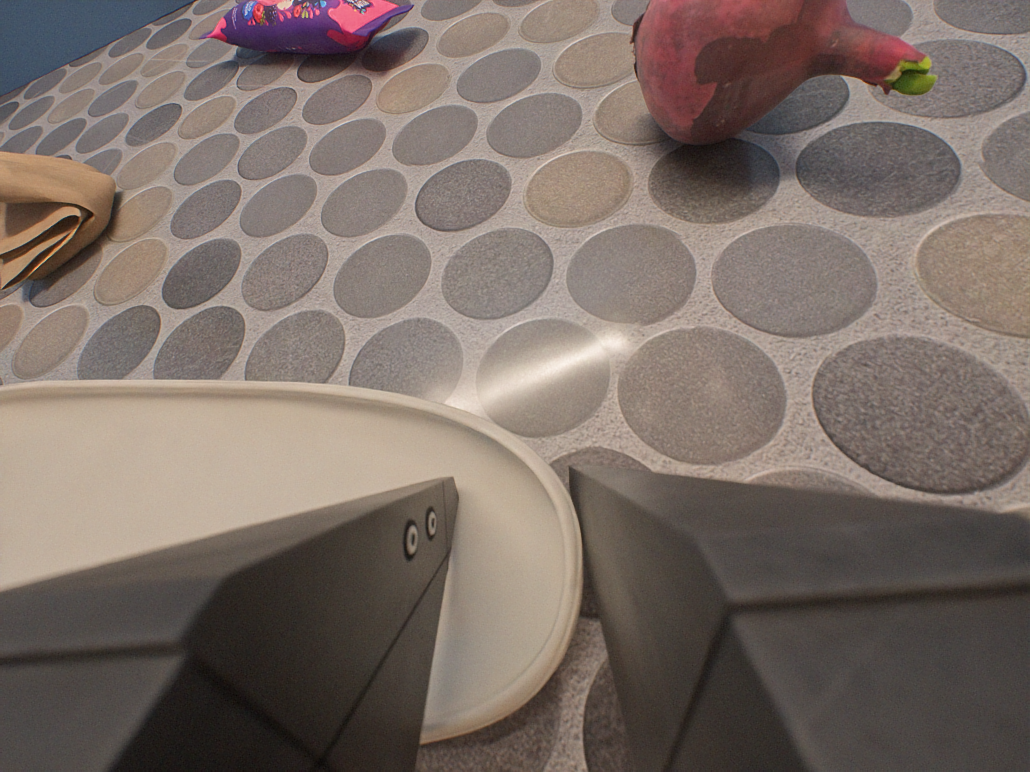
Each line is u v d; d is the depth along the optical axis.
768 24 0.114
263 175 0.238
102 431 0.169
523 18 0.244
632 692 0.055
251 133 0.262
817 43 0.121
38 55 0.393
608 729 0.099
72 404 0.174
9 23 0.369
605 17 0.224
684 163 0.168
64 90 0.376
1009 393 0.108
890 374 0.117
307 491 0.136
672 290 0.144
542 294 0.157
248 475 0.144
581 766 0.097
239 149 0.257
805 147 0.157
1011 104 0.144
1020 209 0.128
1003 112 0.144
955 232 0.130
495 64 0.230
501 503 0.118
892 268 0.130
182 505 0.145
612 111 0.191
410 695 0.064
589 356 0.141
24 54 0.389
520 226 0.174
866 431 0.112
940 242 0.129
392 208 0.199
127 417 0.168
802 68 0.127
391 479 0.131
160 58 0.354
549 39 0.228
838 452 0.112
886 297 0.126
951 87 0.153
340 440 0.140
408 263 0.180
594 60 0.211
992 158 0.137
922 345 0.118
